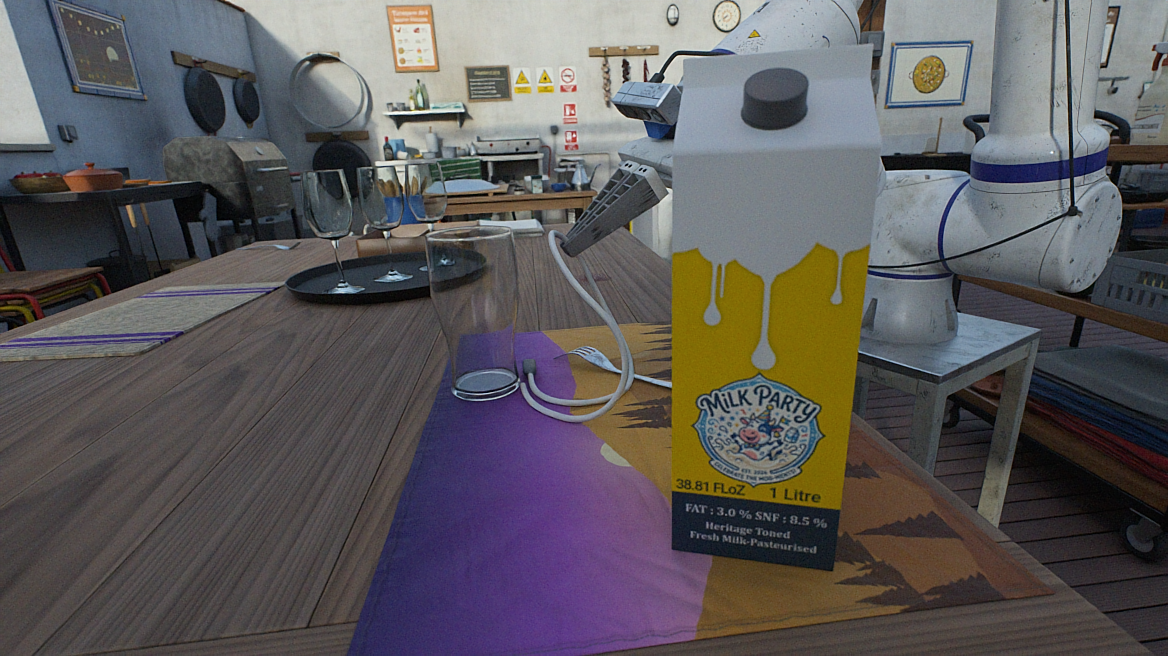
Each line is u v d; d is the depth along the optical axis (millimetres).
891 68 6323
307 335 764
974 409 1776
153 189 3064
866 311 1041
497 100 5950
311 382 605
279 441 482
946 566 311
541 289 953
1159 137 1545
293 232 5063
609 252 1249
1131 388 1445
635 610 291
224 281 1126
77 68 3322
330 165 5896
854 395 1367
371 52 5689
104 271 3025
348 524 370
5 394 609
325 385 595
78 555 352
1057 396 1578
